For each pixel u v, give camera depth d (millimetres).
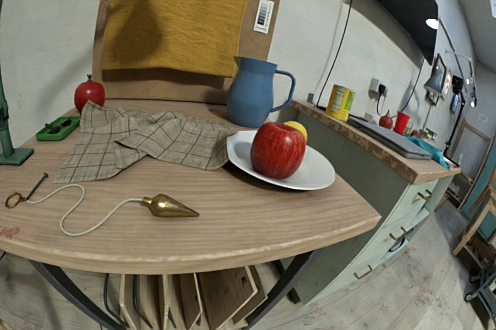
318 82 738
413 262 951
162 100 554
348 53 697
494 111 1101
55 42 352
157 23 387
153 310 505
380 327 556
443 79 971
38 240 91
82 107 329
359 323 604
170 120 306
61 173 169
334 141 584
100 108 369
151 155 244
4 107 115
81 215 134
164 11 374
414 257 997
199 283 655
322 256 600
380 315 623
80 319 407
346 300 737
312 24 594
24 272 403
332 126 502
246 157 296
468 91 1481
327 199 242
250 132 360
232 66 511
